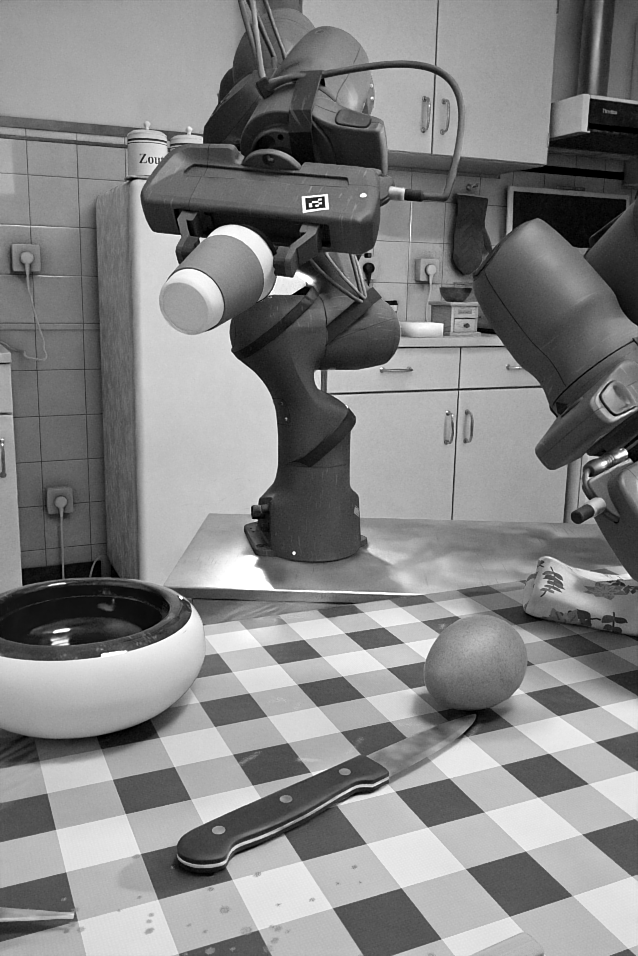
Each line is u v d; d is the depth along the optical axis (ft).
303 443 4.171
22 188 8.763
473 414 9.433
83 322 9.260
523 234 2.152
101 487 9.706
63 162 8.871
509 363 9.494
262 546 4.398
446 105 9.428
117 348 8.362
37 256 8.828
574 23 11.006
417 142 9.374
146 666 1.664
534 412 9.762
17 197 8.761
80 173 8.958
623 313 2.133
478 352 9.303
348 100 2.602
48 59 8.648
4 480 7.982
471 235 10.780
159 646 1.700
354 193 2.295
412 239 10.651
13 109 8.608
